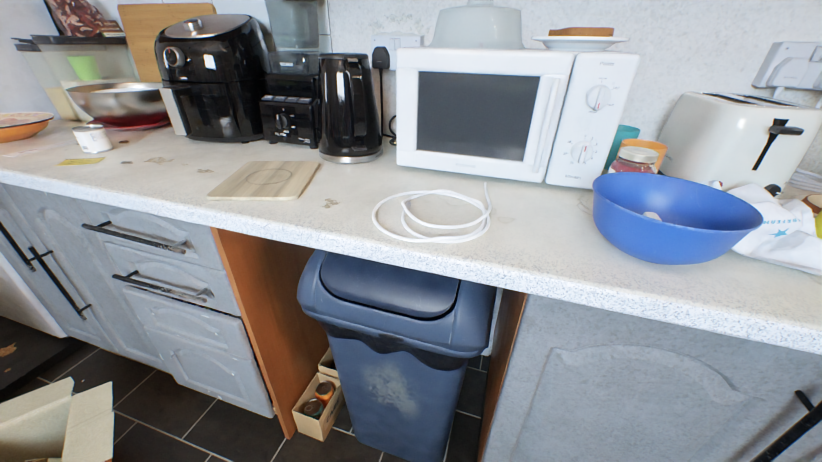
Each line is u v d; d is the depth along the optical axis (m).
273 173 0.725
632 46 0.755
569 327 0.508
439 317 1.032
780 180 0.567
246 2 0.973
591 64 0.554
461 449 1.084
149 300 0.868
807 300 0.403
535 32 0.799
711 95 0.688
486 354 1.401
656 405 0.533
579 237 0.525
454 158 0.712
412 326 0.631
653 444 0.580
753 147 0.554
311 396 1.165
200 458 1.048
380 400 0.885
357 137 0.747
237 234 0.716
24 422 0.909
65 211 0.807
